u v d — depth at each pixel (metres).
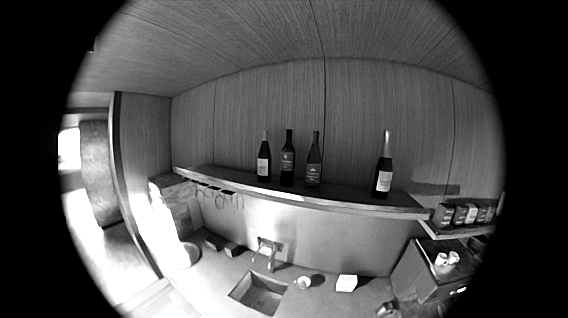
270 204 0.973
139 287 0.771
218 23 0.391
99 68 0.283
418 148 0.580
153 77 0.724
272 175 0.945
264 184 0.759
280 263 0.994
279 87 0.837
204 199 1.266
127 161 0.917
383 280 0.680
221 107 1.032
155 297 0.774
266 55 0.716
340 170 0.778
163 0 0.169
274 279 0.827
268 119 0.897
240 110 0.968
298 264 0.972
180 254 0.886
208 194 1.225
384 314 0.380
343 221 0.797
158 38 0.355
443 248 0.409
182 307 0.824
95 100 0.727
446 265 0.293
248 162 1.002
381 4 0.218
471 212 0.318
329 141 0.779
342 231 0.807
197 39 0.468
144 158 1.115
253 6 0.322
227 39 0.521
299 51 0.661
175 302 0.849
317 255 0.898
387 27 0.318
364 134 0.699
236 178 0.836
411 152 0.601
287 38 0.543
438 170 0.532
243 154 1.009
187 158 1.304
